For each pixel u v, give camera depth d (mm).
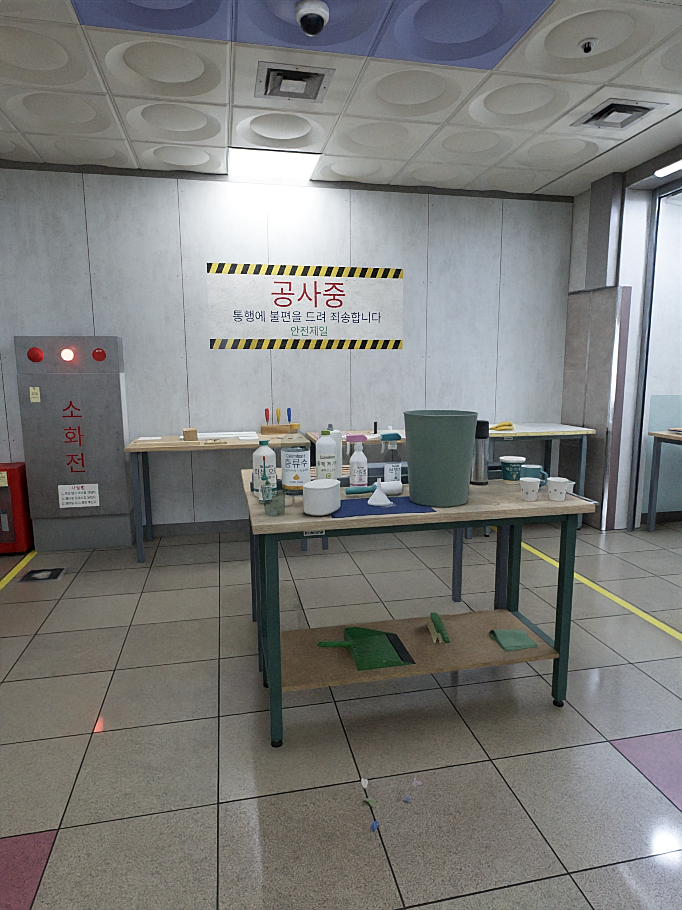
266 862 1503
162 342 4190
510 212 4589
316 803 1706
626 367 4321
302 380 4449
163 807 1694
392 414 4647
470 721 2095
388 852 1532
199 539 4333
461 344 4677
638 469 4426
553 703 2197
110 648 2656
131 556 3951
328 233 4316
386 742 1981
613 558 3855
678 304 4443
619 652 2593
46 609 3090
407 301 4526
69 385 3899
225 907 1379
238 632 2809
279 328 4350
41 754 1929
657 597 3204
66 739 2006
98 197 3954
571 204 4687
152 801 1717
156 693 2287
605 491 4452
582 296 4618
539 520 2042
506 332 4743
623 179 4106
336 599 3201
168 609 3081
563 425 4691
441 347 4645
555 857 1514
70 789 1768
